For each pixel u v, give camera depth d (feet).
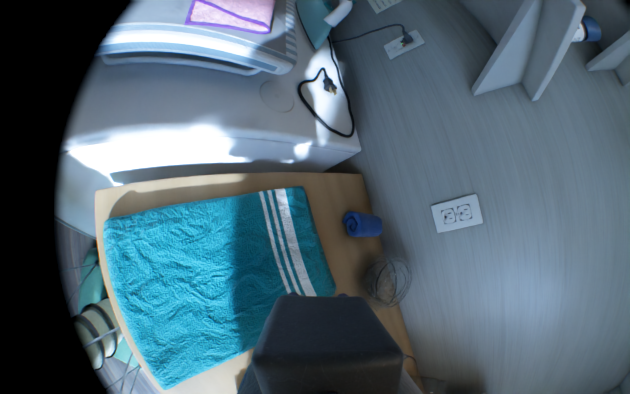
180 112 0.333
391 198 1.607
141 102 0.174
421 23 1.148
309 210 1.010
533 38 0.435
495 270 1.244
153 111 0.232
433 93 1.275
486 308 1.302
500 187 1.160
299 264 0.883
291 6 0.514
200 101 0.399
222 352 0.412
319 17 0.885
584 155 0.758
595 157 0.700
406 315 1.706
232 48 0.297
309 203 1.065
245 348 0.501
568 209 0.896
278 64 0.463
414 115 1.388
